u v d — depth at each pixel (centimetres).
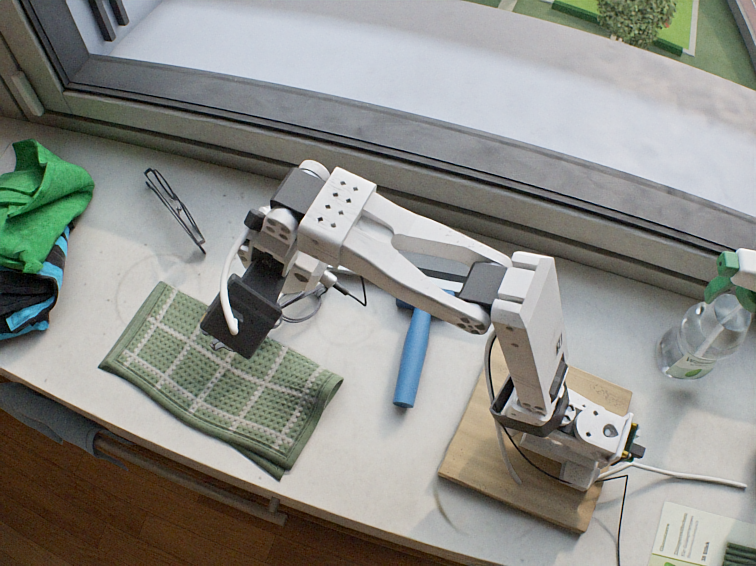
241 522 116.6
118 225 68.4
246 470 55.3
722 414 56.8
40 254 60.0
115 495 118.4
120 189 70.9
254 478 55.0
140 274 65.3
